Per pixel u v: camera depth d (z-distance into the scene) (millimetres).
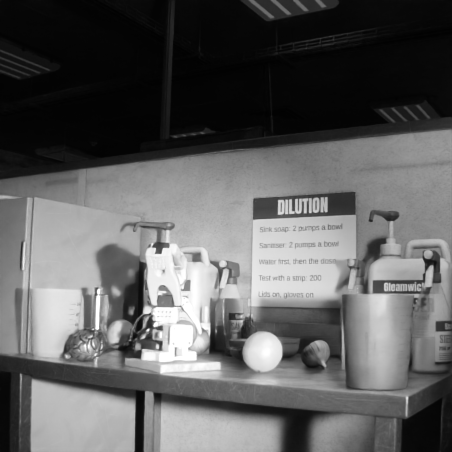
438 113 6545
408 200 1565
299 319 1680
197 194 1887
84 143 8440
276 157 1766
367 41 4210
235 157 1834
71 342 1320
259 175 1787
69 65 5528
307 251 1684
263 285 1739
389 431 942
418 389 987
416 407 957
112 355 1474
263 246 1752
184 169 1920
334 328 1611
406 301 993
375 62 5309
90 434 1709
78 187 2134
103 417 1759
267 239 1748
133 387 1173
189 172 1910
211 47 5094
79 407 1680
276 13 4244
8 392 1530
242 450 1721
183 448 1818
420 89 5947
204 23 4634
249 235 1783
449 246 1501
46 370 1292
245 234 1790
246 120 7211
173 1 3849
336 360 1475
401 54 5104
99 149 8780
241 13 4451
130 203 2013
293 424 1655
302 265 1687
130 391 1866
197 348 1501
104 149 8776
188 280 1678
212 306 1725
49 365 1289
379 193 1605
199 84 6010
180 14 4485
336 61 5324
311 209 1691
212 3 4302
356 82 5830
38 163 6826
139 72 5702
